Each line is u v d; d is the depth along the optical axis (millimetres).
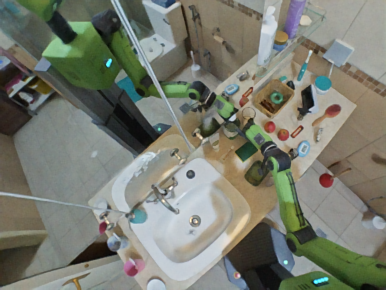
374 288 329
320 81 1048
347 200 1587
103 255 1331
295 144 1010
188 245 1016
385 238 1425
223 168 1030
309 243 553
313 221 1582
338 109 1022
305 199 1663
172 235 1048
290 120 1064
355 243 1451
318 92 1072
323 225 1553
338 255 452
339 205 1585
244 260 1358
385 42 726
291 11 655
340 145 1373
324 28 889
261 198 942
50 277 628
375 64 808
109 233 993
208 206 1080
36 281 579
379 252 1398
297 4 619
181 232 1051
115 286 1635
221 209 1057
